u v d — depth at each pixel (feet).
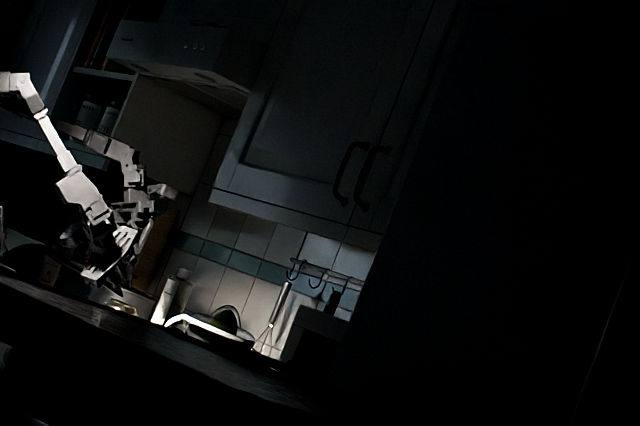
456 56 7.702
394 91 9.920
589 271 6.410
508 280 6.793
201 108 13.417
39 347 4.666
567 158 6.776
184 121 13.332
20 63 15.318
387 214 9.500
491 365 6.676
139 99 13.023
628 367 5.530
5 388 4.898
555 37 7.141
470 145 7.355
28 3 15.793
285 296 11.510
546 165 6.870
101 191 14.953
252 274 12.284
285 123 10.830
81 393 4.738
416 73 9.800
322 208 10.079
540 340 6.491
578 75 6.916
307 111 10.661
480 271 6.965
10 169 15.972
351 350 7.501
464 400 6.729
